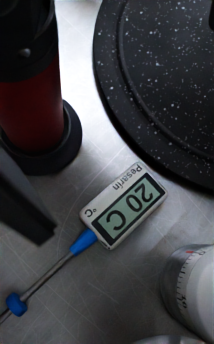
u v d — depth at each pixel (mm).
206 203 223
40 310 187
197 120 213
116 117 218
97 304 193
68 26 242
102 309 193
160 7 230
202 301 146
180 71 214
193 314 148
